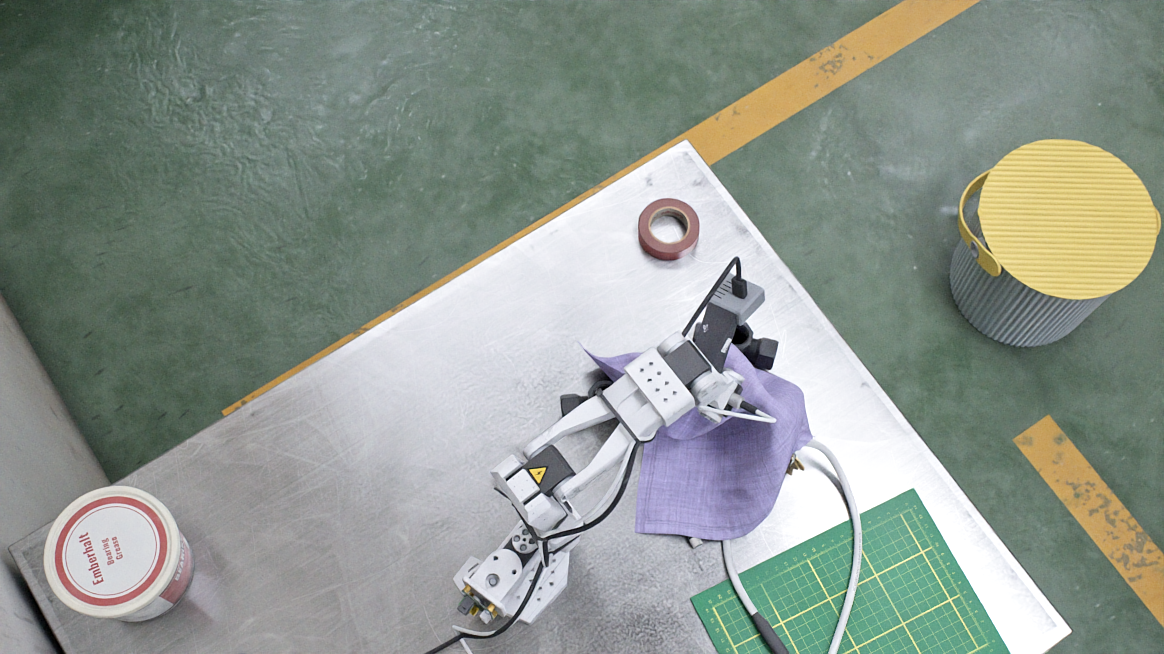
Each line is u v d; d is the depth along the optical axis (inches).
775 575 52.47
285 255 93.22
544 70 98.18
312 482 53.68
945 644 51.65
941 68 98.48
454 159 95.75
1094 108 97.48
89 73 97.81
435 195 94.81
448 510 53.35
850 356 55.60
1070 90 97.95
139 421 89.22
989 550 52.98
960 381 90.57
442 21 99.47
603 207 57.74
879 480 53.88
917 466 54.08
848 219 94.44
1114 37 99.45
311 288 92.43
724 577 52.55
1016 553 86.76
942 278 93.02
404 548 52.84
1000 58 98.79
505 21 99.51
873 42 99.13
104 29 99.03
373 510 53.32
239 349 90.93
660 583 52.46
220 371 90.41
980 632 51.81
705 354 46.44
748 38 99.19
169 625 51.79
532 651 51.57
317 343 91.12
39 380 85.58
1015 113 97.30
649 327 55.95
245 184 94.98
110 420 89.23
